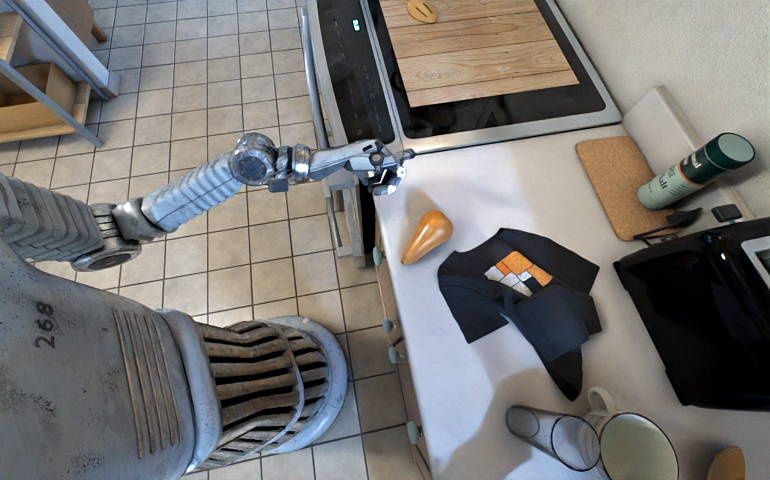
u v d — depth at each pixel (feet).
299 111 6.314
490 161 2.382
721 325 1.517
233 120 6.205
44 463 0.680
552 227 2.194
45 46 5.342
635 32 2.376
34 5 4.887
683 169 1.923
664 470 1.523
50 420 0.744
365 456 4.234
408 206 2.233
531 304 1.930
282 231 5.378
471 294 1.981
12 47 4.536
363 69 2.666
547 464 1.691
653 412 1.790
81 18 6.210
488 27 2.852
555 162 2.389
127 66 6.665
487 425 1.752
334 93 2.603
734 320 1.464
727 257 1.469
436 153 2.400
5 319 0.727
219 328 1.977
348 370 4.202
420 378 1.832
